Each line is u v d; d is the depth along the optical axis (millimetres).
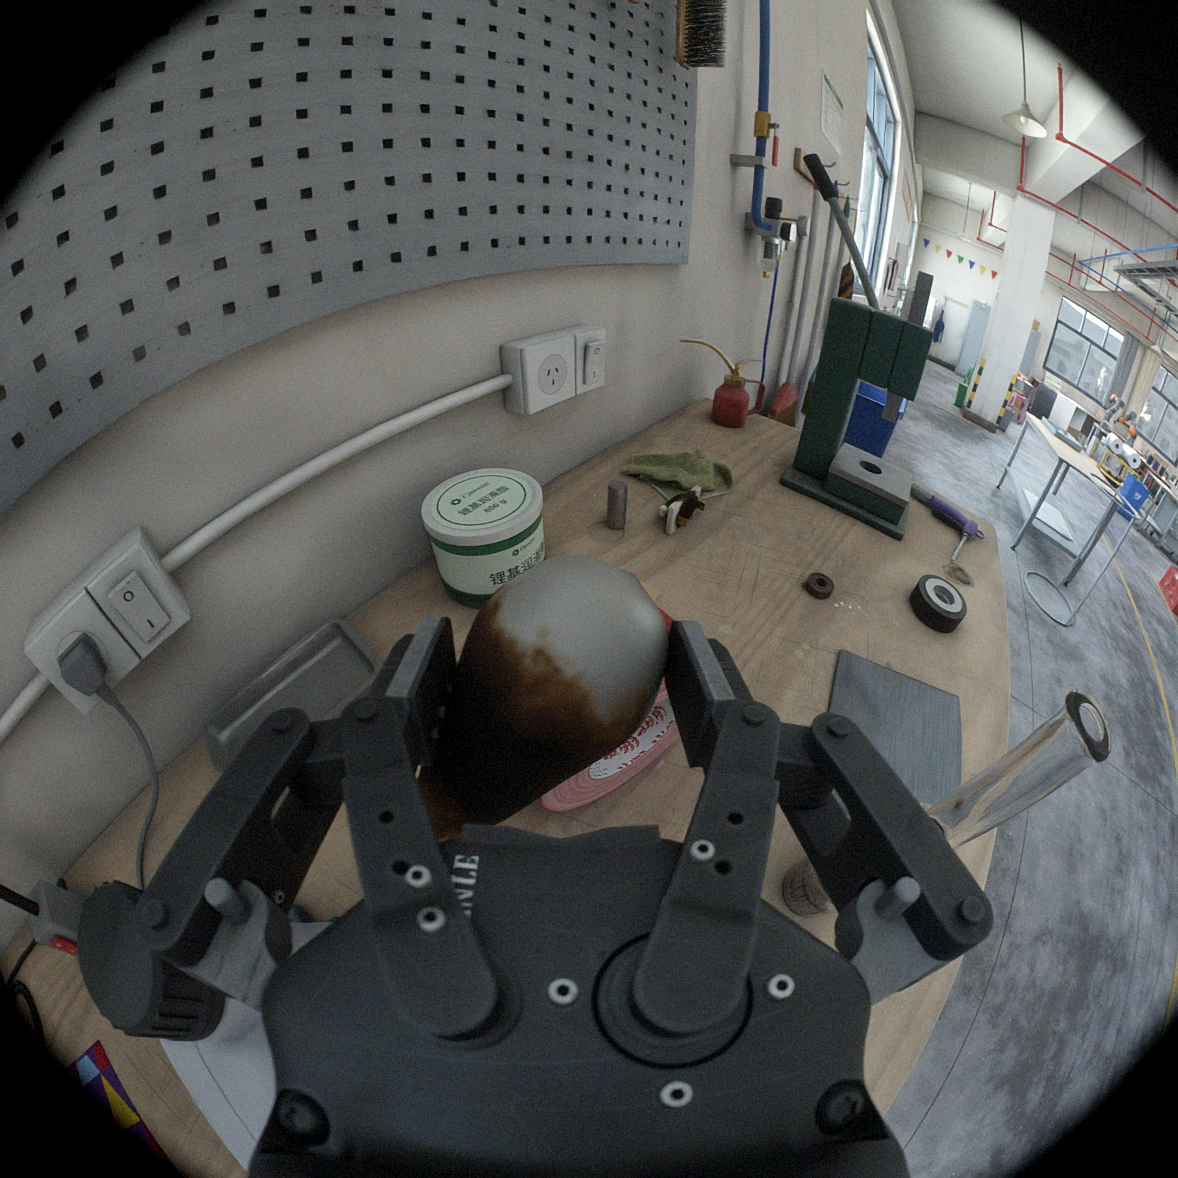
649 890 53
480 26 144
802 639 437
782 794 85
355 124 165
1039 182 1244
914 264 5855
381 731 75
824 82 561
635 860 57
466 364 427
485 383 444
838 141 824
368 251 256
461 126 226
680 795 324
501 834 61
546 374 474
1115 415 4135
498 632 104
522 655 100
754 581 498
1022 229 2005
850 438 2162
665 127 377
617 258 480
